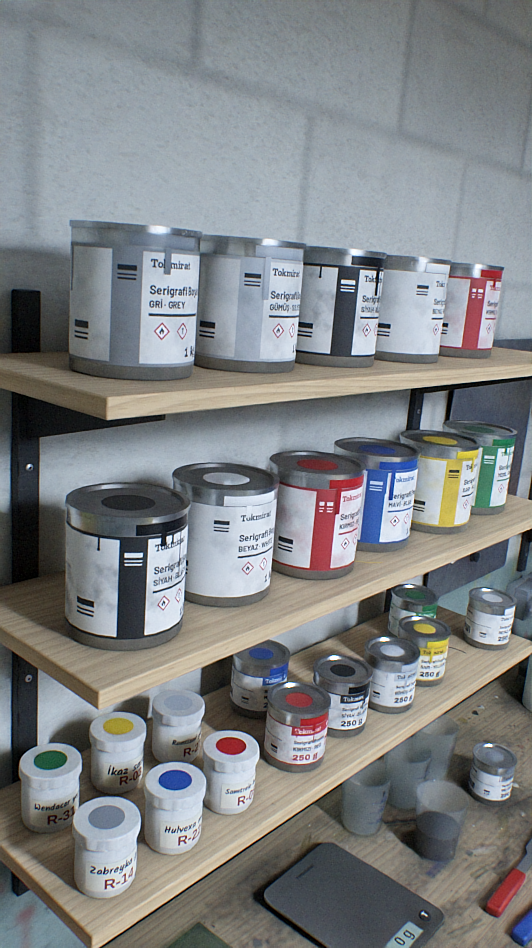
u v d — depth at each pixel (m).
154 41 0.836
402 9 1.118
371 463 0.994
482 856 1.309
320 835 1.326
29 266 0.789
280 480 0.906
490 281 1.084
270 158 0.996
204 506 0.797
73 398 0.616
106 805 0.773
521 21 1.353
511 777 1.433
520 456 1.710
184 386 0.663
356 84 1.083
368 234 1.175
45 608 0.787
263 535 0.824
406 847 1.315
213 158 0.929
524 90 1.411
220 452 1.048
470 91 1.287
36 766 0.823
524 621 1.984
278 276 0.760
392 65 1.129
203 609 0.814
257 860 1.259
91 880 0.742
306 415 1.164
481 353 1.109
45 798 0.814
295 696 0.979
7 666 0.876
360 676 1.042
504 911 1.198
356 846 1.308
